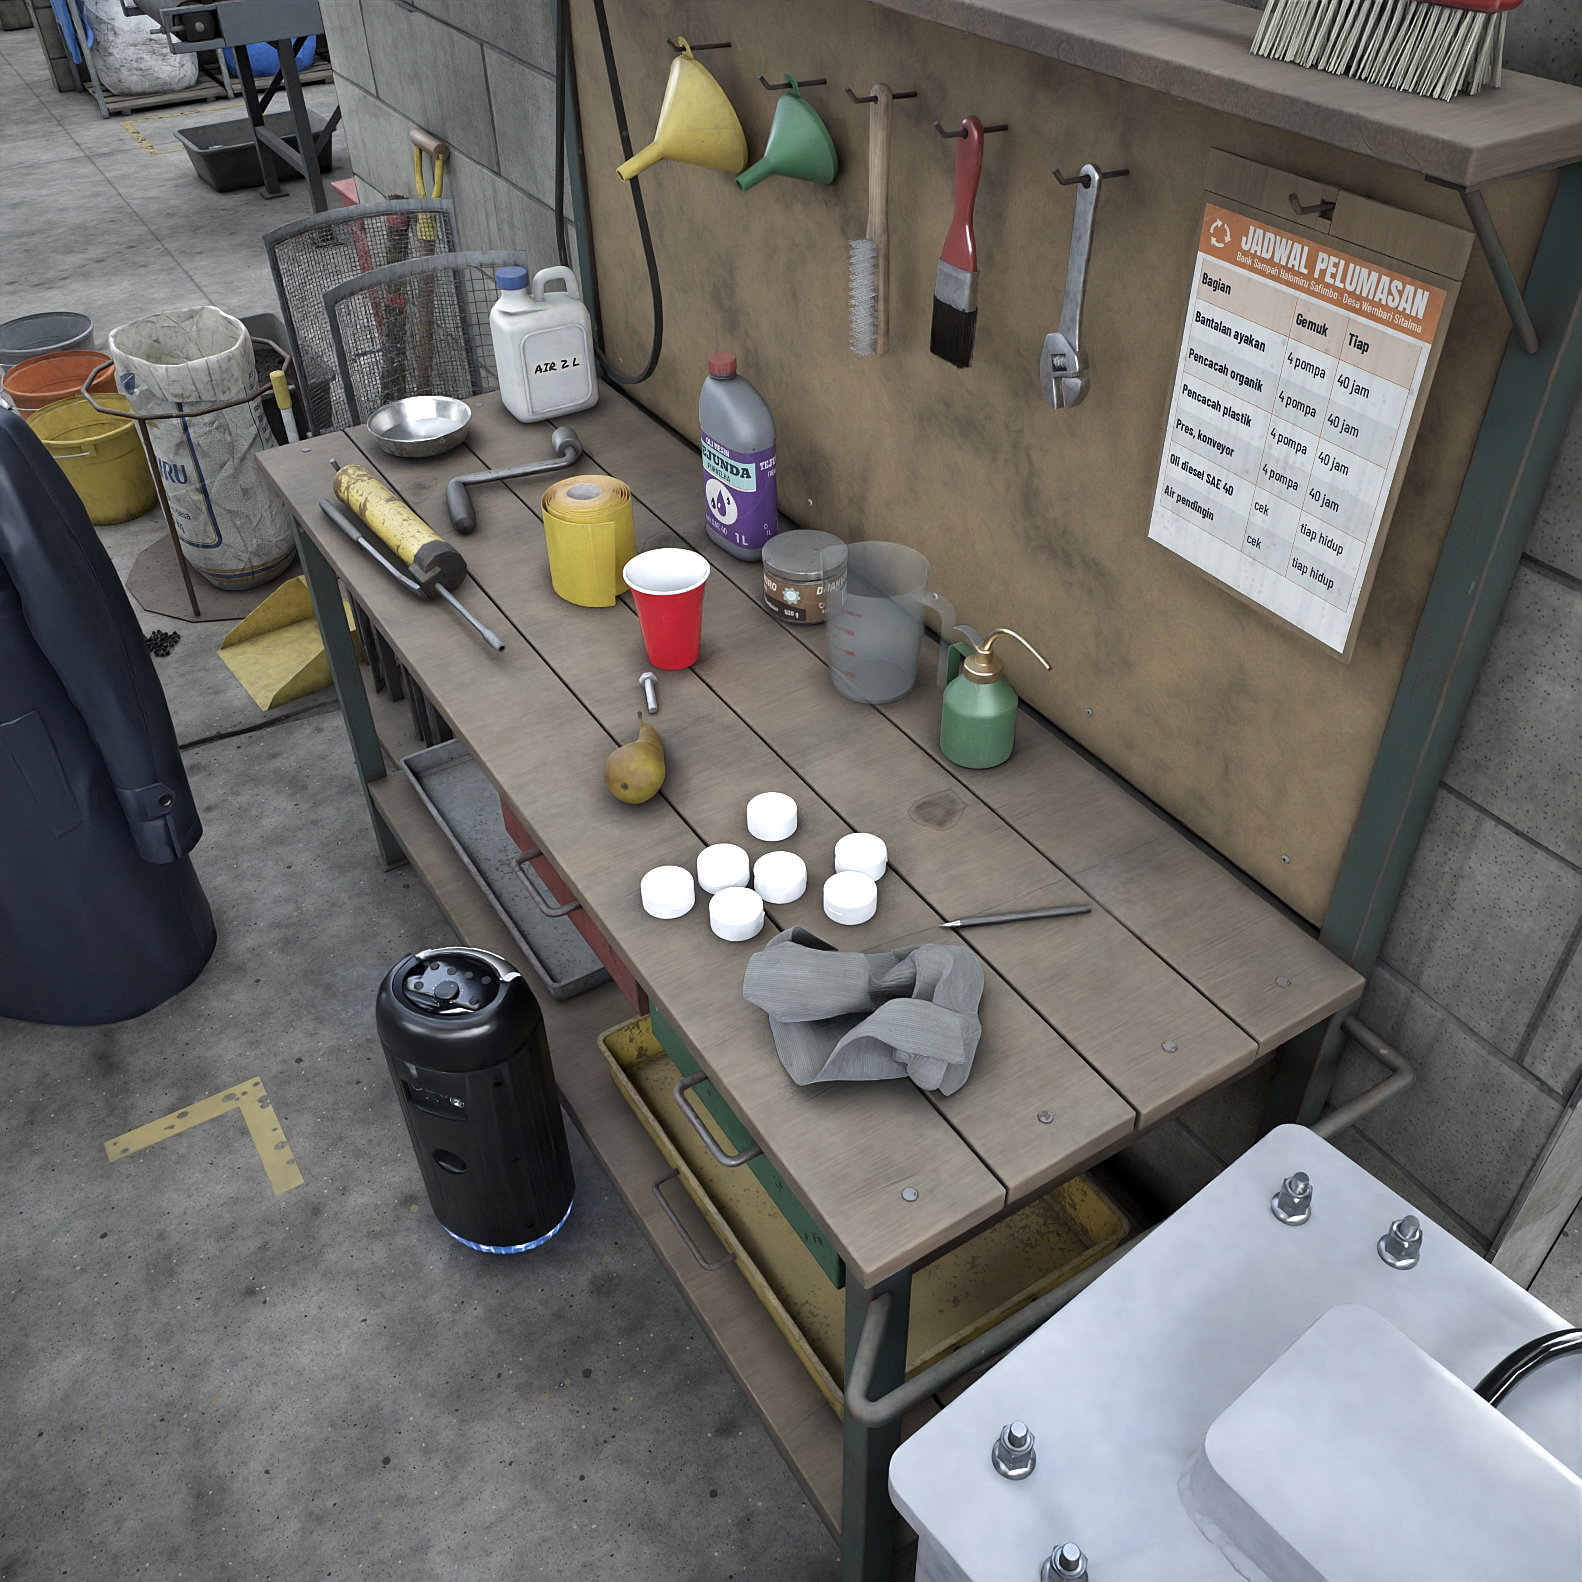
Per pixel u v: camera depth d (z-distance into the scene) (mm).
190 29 4526
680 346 2013
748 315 1816
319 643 3137
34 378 3771
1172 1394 933
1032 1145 1140
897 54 1384
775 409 1843
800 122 1483
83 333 3882
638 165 1641
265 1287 1940
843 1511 1438
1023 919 1330
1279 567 1137
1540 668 1060
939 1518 875
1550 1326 964
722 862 1367
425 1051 1682
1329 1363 886
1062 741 1540
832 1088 1186
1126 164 1184
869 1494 1353
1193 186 1132
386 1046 1724
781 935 1246
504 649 1656
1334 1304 979
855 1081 1191
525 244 2463
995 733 1475
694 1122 1292
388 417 2119
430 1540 1683
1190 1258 1008
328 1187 2062
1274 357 1069
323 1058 2245
